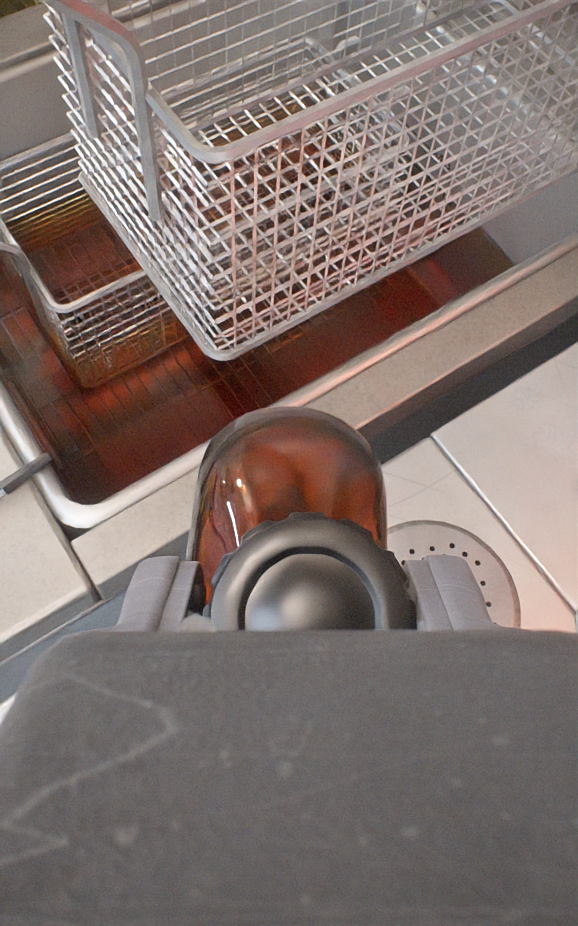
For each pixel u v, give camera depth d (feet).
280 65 2.425
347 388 1.597
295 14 2.306
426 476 1.520
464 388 1.764
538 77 2.024
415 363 1.631
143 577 0.420
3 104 1.985
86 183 1.531
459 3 2.137
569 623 1.409
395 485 1.509
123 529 1.445
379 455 1.780
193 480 1.494
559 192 2.007
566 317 1.800
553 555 1.463
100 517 1.457
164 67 2.182
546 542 1.473
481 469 1.533
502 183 1.484
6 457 1.496
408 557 1.124
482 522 1.485
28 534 1.432
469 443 1.556
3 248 1.840
